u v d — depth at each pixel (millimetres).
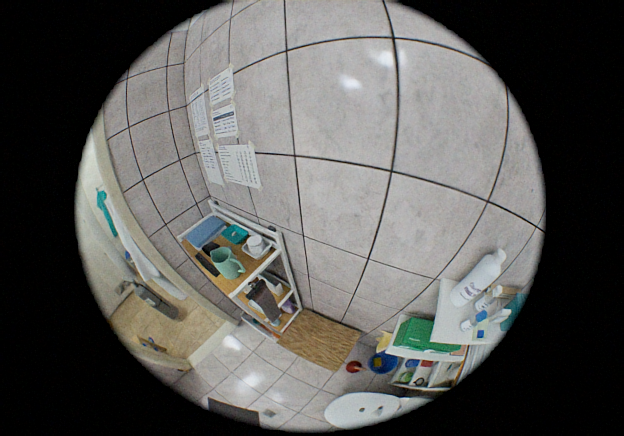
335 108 241
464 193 193
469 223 205
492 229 173
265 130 346
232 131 402
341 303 651
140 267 553
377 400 320
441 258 277
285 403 501
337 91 220
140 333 656
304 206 420
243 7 108
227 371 718
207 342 943
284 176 398
